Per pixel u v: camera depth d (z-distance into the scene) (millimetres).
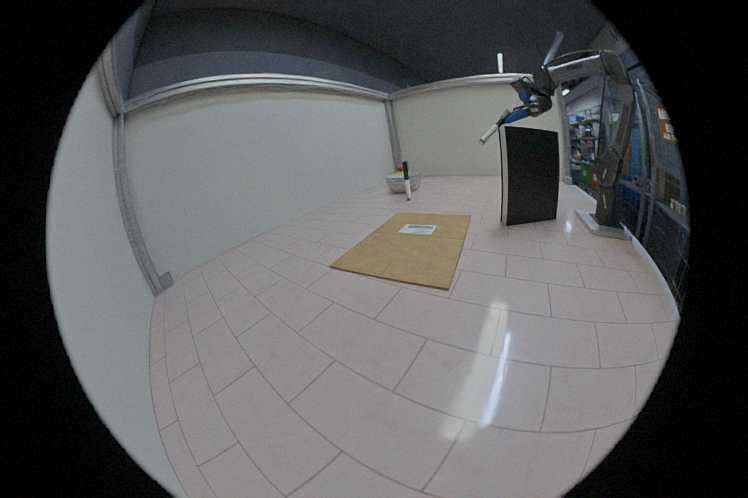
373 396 137
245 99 505
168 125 320
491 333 168
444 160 1109
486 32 1525
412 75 3448
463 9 1116
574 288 169
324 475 69
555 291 182
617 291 116
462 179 965
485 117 852
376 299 261
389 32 1852
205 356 177
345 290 290
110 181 167
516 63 2284
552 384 88
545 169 320
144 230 317
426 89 935
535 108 323
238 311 268
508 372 122
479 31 1550
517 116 369
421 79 3848
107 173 147
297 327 230
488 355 146
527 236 324
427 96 985
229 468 53
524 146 311
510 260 272
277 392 143
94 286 66
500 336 161
